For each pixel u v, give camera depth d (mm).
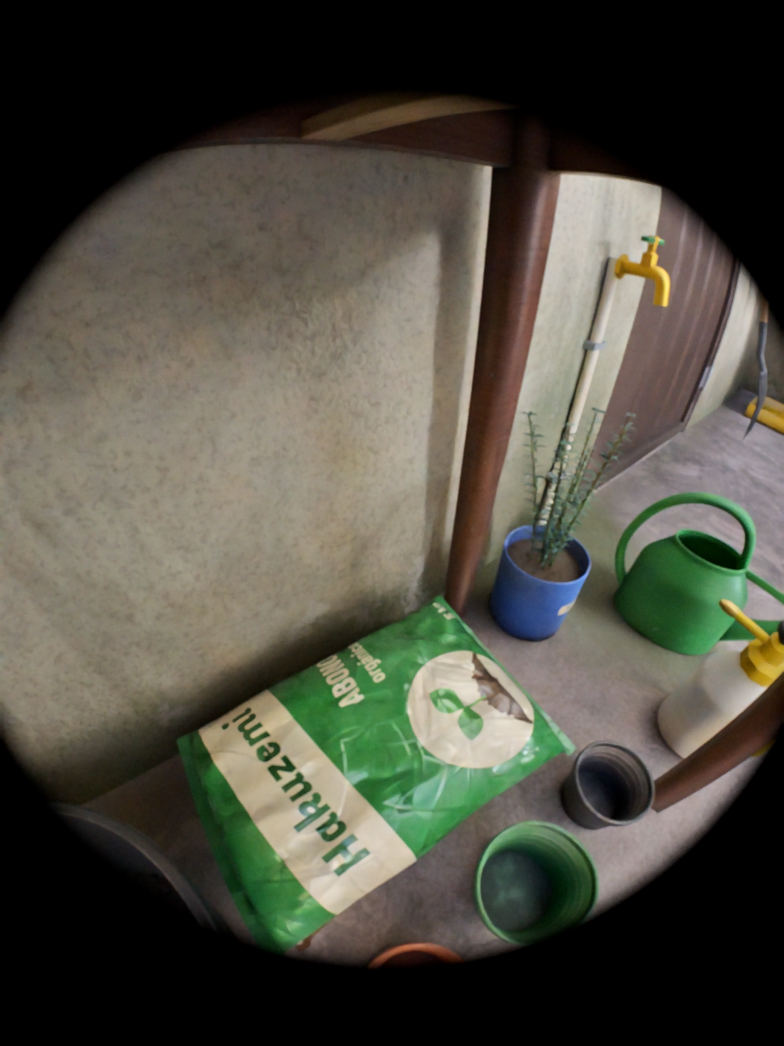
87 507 308
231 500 395
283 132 198
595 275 567
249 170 249
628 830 469
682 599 631
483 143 276
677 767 451
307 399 388
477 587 827
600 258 552
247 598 481
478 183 364
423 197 341
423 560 697
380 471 507
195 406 324
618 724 593
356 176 296
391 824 353
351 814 358
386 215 331
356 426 444
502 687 472
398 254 360
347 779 379
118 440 298
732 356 1431
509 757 417
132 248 234
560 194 435
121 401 285
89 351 253
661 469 1215
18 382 231
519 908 404
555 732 494
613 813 485
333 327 363
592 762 515
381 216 329
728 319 1155
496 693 462
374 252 345
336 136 206
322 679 448
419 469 555
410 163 314
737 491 1124
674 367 1061
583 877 367
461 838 479
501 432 486
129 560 357
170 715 503
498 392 439
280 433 390
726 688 456
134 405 293
